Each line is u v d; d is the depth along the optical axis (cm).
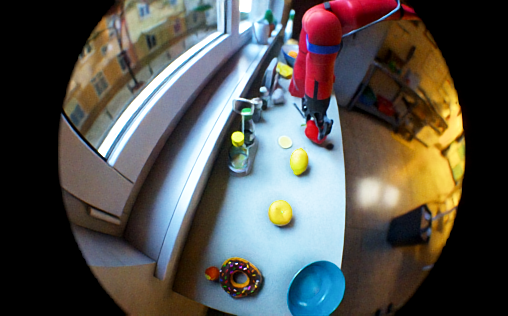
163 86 25.5
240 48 61.9
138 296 12.1
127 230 20.5
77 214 8.9
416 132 202.1
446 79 103.0
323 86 31.5
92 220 12.1
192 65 30.4
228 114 38.6
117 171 17.1
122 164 17.9
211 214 36.8
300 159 41.5
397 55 139.7
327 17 18.1
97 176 12.7
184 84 30.1
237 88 44.7
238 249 33.2
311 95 34.9
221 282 25.6
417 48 112.4
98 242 10.6
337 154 51.8
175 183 27.6
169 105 27.2
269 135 52.3
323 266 29.5
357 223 124.4
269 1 79.6
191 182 28.2
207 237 33.6
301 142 52.5
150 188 26.1
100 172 13.3
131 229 20.9
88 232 10.1
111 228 16.5
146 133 22.6
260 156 47.6
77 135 8.6
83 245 6.6
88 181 11.0
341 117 201.5
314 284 29.0
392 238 106.8
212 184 41.1
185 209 25.3
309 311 23.2
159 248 20.6
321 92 32.8
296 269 31.7
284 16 111.5
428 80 136.9
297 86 61.2
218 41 38.8
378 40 115.5
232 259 29.6
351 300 83.2
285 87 68.8
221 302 25.4
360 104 197.7
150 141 24.2
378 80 194.4
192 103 39.5
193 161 30.6
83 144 9.8
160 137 29.4
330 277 28.5
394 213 131.4
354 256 107.1
